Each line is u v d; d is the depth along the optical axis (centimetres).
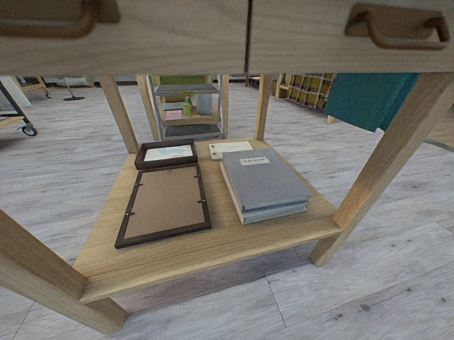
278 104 266.2
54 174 104.5
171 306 50.1
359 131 171.9
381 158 34.0
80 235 69.5
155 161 68.1
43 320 47.2
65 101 267.0
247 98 302.0
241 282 55.7
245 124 185.8
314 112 229.7
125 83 415.1
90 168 110.5
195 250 40.5
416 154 131.8
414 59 20.0
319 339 44.6
